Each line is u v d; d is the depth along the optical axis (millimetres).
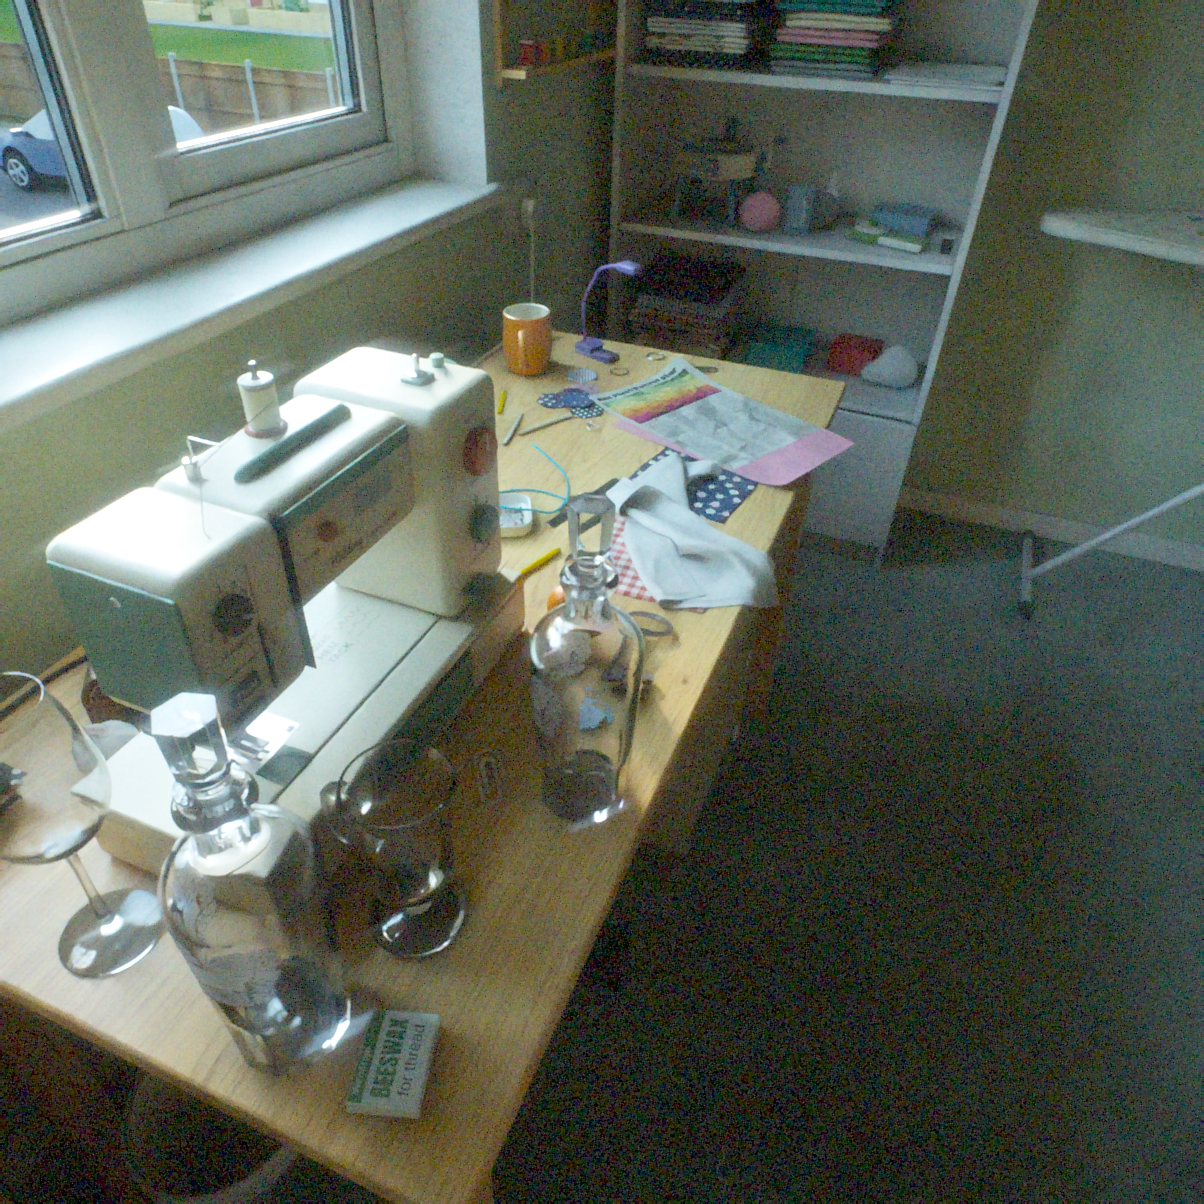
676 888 1526
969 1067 1297
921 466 2496
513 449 1238
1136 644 2093
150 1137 1027
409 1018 576
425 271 1496
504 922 647
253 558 543
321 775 658
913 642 2078
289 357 1236
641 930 1460
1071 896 1534
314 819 627
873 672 1990
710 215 2144
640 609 951
